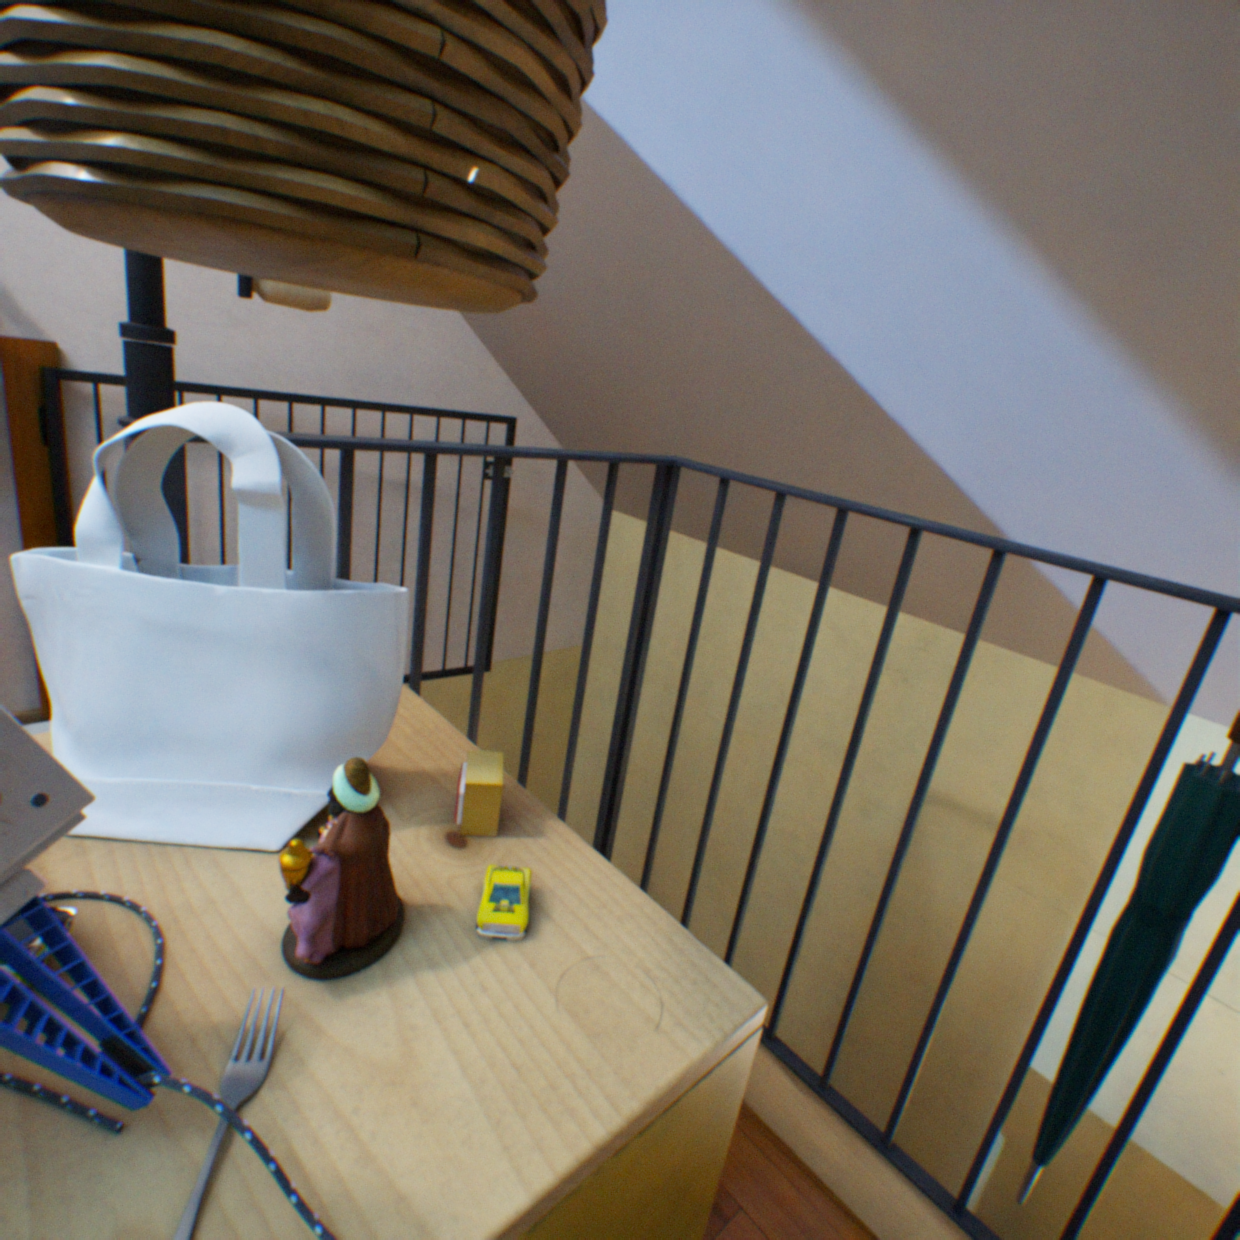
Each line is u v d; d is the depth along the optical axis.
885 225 0.920
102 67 0.215
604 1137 0.358
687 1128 0.429
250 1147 0.329
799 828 2.150
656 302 1.369
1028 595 1.424
